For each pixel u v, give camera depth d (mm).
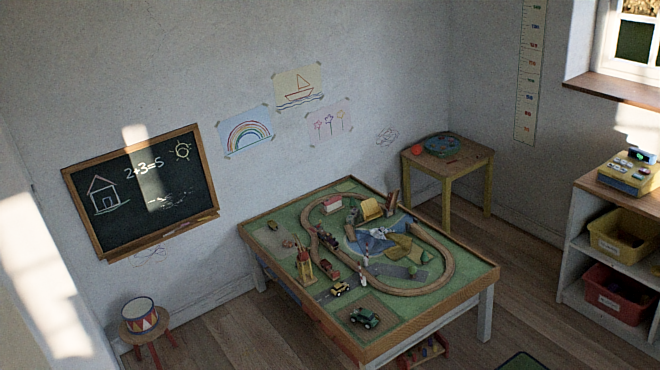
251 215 3038
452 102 3544
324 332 2416
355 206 3020
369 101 3194
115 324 2820
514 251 3246
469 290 2369
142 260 2762
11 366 425
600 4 2655
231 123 2737
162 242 2786
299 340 2840
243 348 2838
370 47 3041
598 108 2654
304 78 2876
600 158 2753
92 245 2577
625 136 2587
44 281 1946
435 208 3738
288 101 2876
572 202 2508
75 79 2246
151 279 2836
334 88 3014
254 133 2837
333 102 3048
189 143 2640
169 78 2469
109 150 2444
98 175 2449
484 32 3087
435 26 3252
